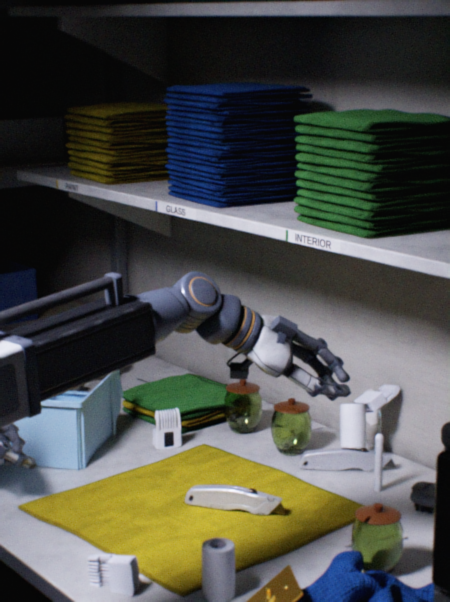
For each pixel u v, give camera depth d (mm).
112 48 2345
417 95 1891
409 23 1880
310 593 1467
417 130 1663
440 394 1956
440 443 1974
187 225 2473
